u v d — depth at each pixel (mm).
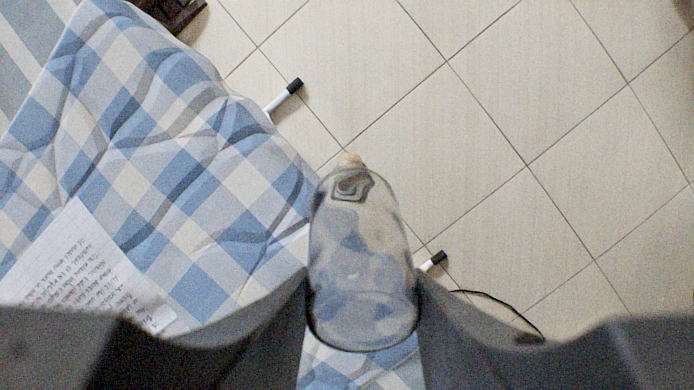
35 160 257
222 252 260
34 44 242
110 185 257
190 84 243
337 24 1073
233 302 267
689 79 1029
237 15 1085
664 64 1028
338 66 1095
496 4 1033
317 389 276
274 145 267
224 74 1120
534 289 1185
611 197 1113
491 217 1150
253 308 95
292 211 249
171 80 238
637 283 1159
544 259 1164
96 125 249
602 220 1129
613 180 1103
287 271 258
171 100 240
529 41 1046
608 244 1141
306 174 280
